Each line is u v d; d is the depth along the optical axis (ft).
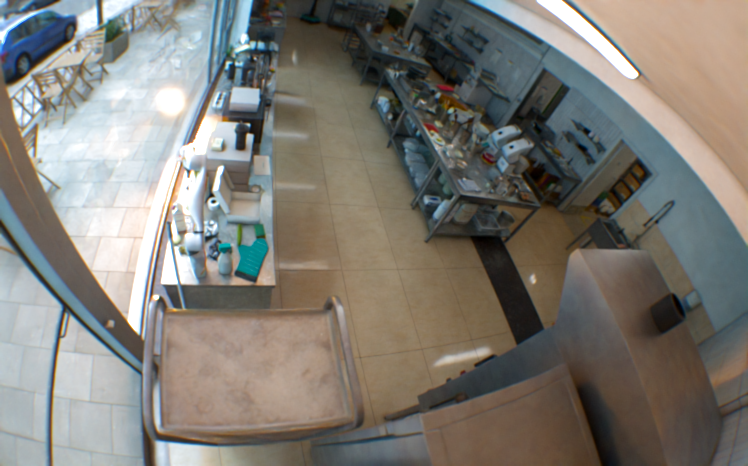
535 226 16.232
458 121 12.860
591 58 5.155
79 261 2.942
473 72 22.701
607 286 2.865
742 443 1.507
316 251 10.274
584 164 16.548
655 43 1.565
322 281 9.651
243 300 6.187
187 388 2.532
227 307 6.299
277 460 6.022
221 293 5.776
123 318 4.435
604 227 13.674
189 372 2.638
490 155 12.626
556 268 14.536
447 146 12.103
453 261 12.164
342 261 10.383
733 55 0.621
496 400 2.368
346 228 11.343
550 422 2.358
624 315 2.671
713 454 1.885
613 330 2.556
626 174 21.360
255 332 3.182
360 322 9.213
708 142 3.056
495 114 23.974
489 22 23.282
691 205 10.160
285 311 3.411
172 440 2.343
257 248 6.143
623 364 2.377
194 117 10.442
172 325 2.852
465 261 12.405
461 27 27.148
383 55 18.313
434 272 11.462
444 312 10.474
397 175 14.448
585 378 2.784
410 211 13.138
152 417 1.948
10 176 1.427
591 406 2.630
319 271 9.839
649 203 12.541
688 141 3.552
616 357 2.470
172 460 5.042
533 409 2.405
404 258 11.390
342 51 23.950
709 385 2.612
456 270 11.914
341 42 25.787
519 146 11.441
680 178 10.657
